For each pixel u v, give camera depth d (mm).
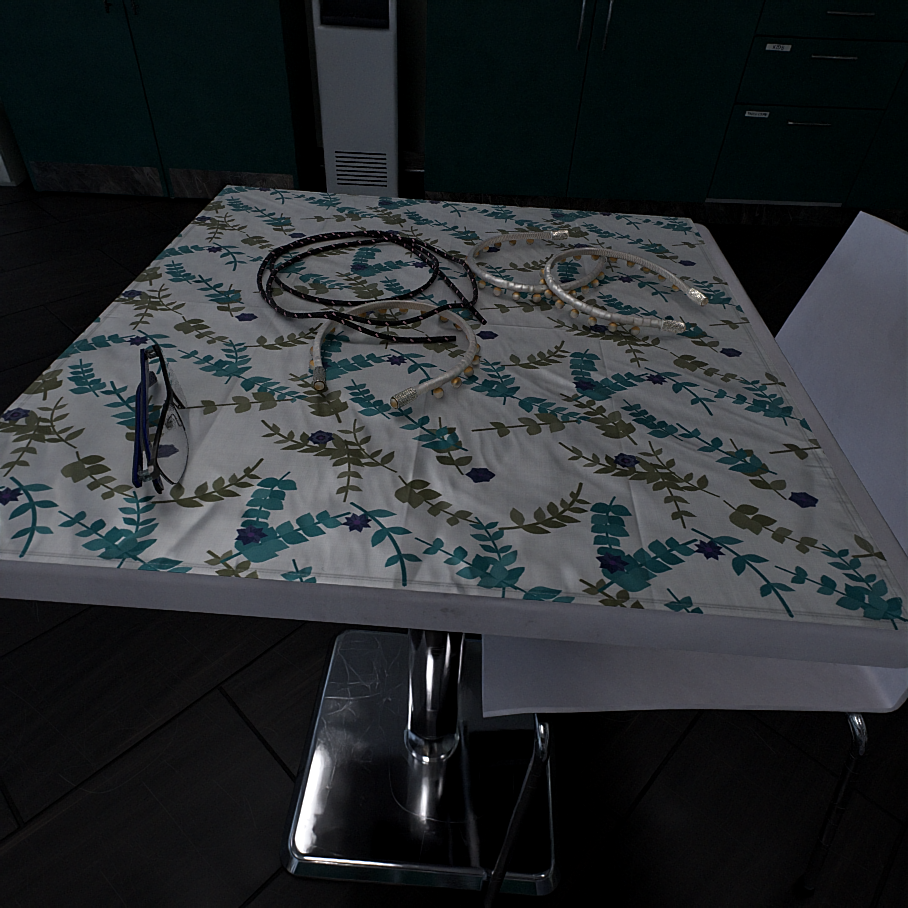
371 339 546
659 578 366
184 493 398
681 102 2547
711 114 2577
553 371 522
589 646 689
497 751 1035
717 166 2702
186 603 374
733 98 2543
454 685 905
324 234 694
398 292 612
